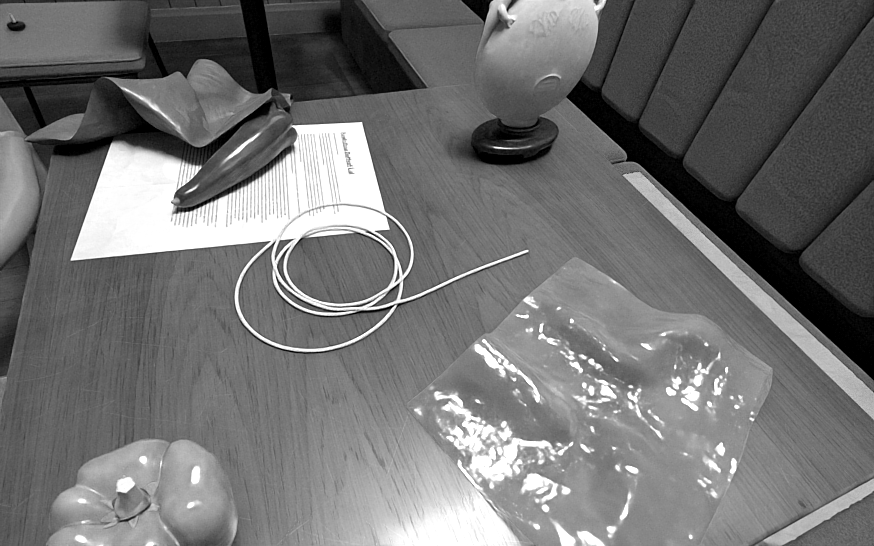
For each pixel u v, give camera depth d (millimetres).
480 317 431
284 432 345
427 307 434
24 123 1787
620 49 1167
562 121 681
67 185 498
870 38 714
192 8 2277
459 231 506
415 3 1723
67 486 309
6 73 1217
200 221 480
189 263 443
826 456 371
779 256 985
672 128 1077
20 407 340
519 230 515
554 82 535
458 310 434
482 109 683
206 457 246
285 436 343
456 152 604
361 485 325
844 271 816
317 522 308
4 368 1137
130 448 244
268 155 525
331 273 450
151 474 240
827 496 350
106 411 344
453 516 318
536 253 494
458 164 587
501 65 495
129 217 475
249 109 521
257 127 515
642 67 1118
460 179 567
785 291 989
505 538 311
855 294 808
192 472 238
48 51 1253
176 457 242
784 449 372
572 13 486
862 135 750
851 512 631
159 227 470
